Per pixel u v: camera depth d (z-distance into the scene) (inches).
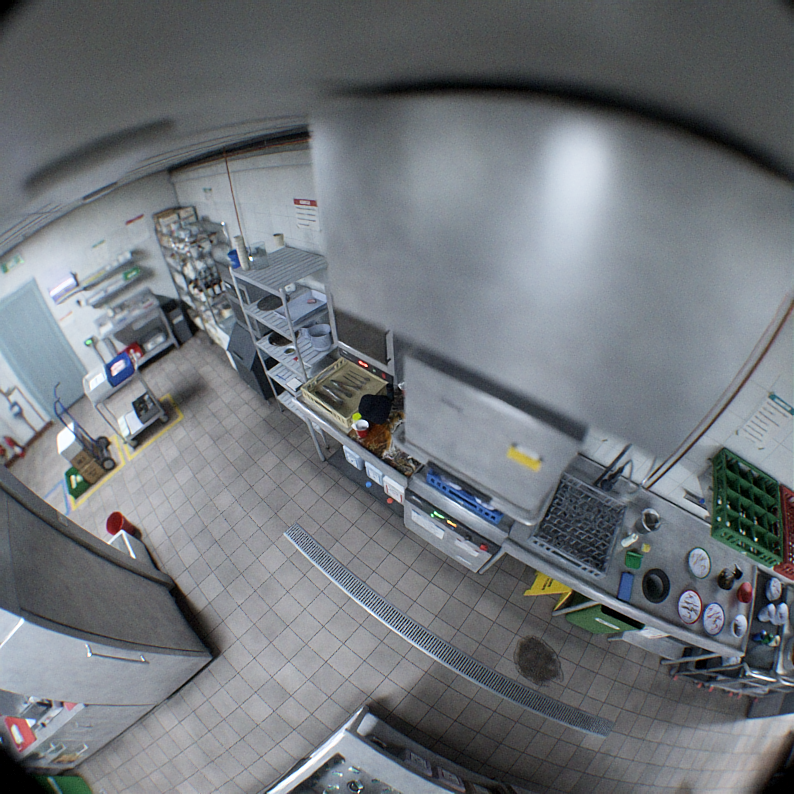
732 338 12.07
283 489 105.20
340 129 20.70
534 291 19.94
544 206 16.08
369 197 23.60
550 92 14.06
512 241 18.82
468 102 14.40
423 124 16.99
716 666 33.62
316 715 51.54
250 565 83.75
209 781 26.12
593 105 14.45
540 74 10.32
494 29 4.45
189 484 103.15
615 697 48.02
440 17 3.87
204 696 49.03
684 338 14.44
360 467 109.15
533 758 39.01
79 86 2.07
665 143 9.44
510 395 37.91
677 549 52.68
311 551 89.11
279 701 53.22
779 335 26.74
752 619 31.82
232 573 80.88
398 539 93.35
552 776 32.73
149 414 115.49
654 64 3.51
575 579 51.73
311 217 81.87
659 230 12.42
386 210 23.44
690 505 53.61
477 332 25.21
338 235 28.52
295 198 81.18
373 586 81.97
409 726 50.57
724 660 33.06
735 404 37.59
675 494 55.65
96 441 103.98
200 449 115.58
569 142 12.76
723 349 12.79
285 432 124.01
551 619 71.33
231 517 95.43
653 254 13.39
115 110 5.08
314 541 91.68
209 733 39.92
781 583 34.18
